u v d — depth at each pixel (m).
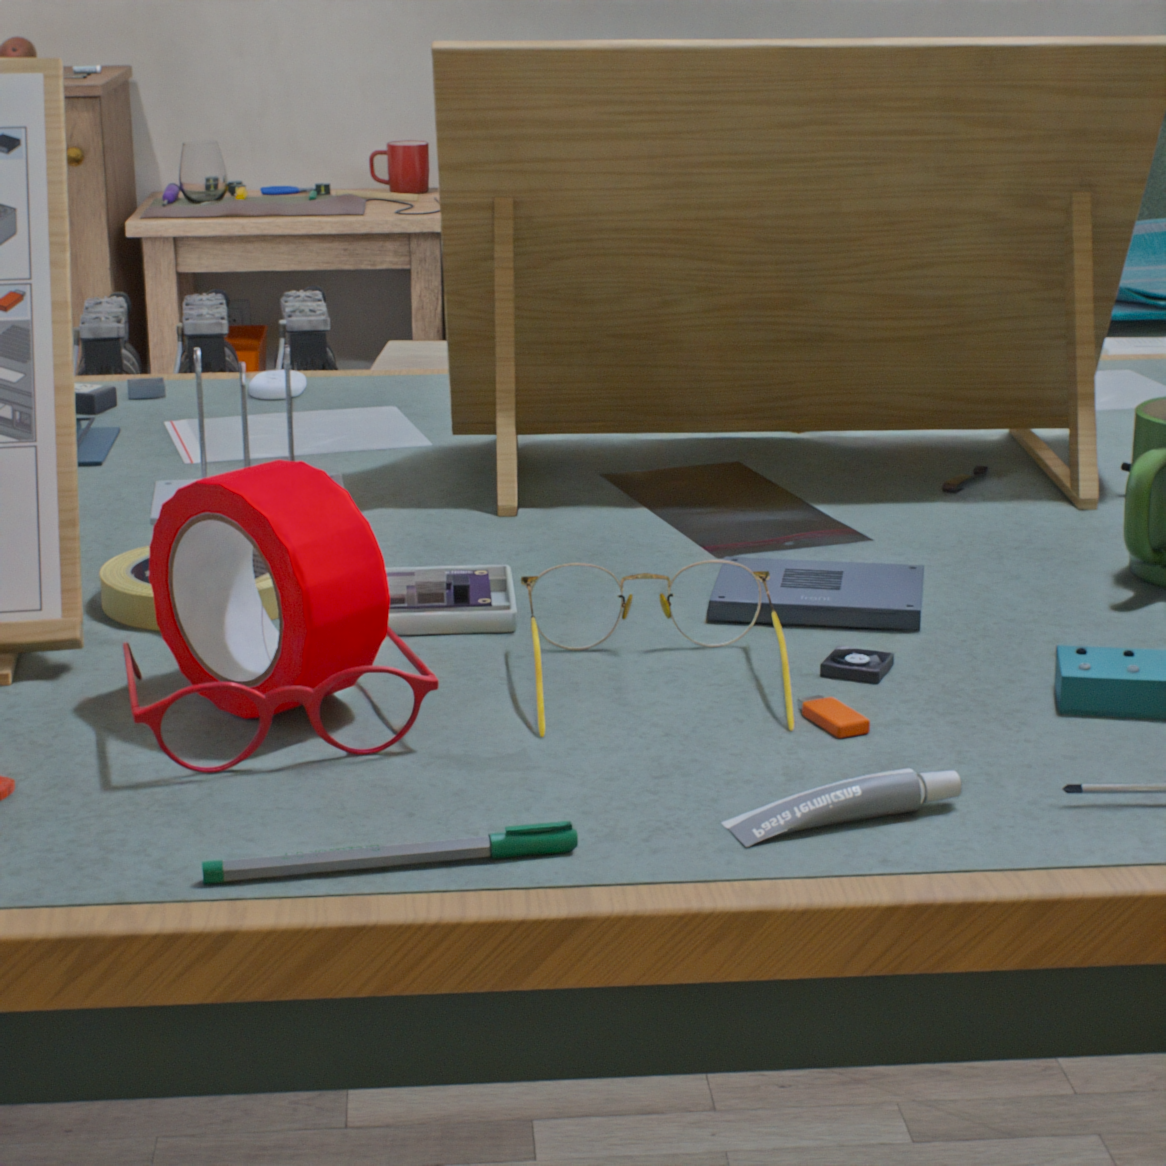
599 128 1.309
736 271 1.398
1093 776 0.941
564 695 1.040
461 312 1.419
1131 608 1.162
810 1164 1.984
